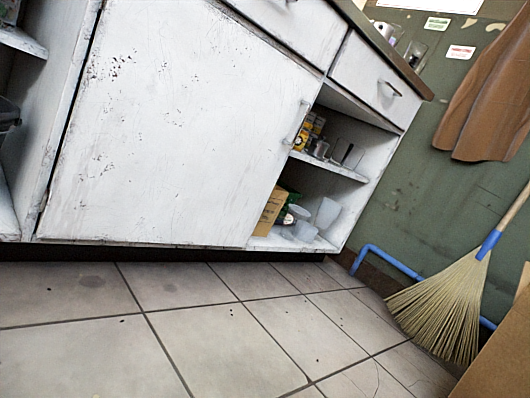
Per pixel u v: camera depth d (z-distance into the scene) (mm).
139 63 646
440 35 1484
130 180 745
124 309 751
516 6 1307
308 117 1511
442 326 1168
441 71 1462
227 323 864
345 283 1481
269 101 881
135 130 701
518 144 1222
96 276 813
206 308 885
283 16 794
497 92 1272
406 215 1488
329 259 1693
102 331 669
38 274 737
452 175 1382
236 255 1196
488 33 1358
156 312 788
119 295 786
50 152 639
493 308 1233
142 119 699
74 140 638
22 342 575
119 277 848
